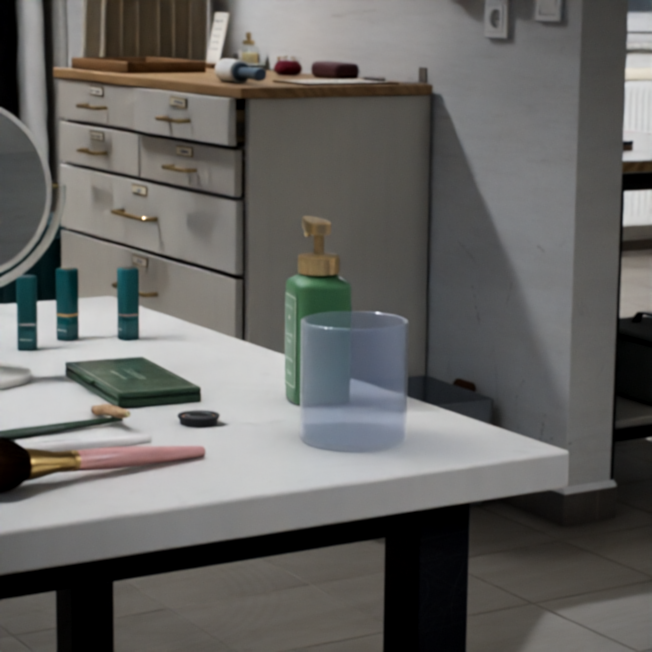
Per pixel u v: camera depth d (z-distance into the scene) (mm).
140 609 3460
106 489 1348
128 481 1371
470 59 4194
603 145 3934
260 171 4119
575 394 4001
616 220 3984
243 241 4169
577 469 4036
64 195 1721
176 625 3375
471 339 4279
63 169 4911
